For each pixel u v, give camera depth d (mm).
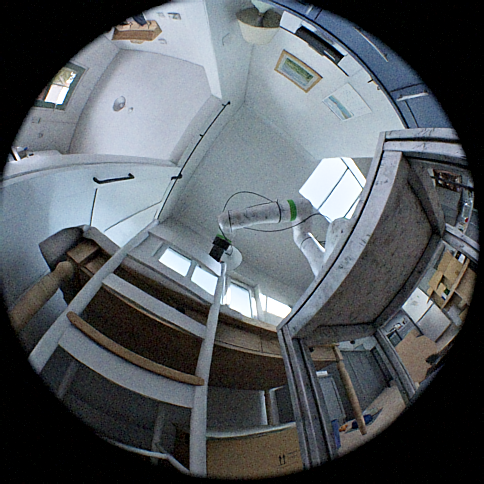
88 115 1236
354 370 965
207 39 344
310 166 2420
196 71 1223
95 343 158
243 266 2902
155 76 1179
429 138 51
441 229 147
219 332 464
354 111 730
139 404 419
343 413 496
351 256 176
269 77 989
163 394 166
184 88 1341
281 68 764
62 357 292
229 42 442
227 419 589
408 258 221
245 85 1320
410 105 167
